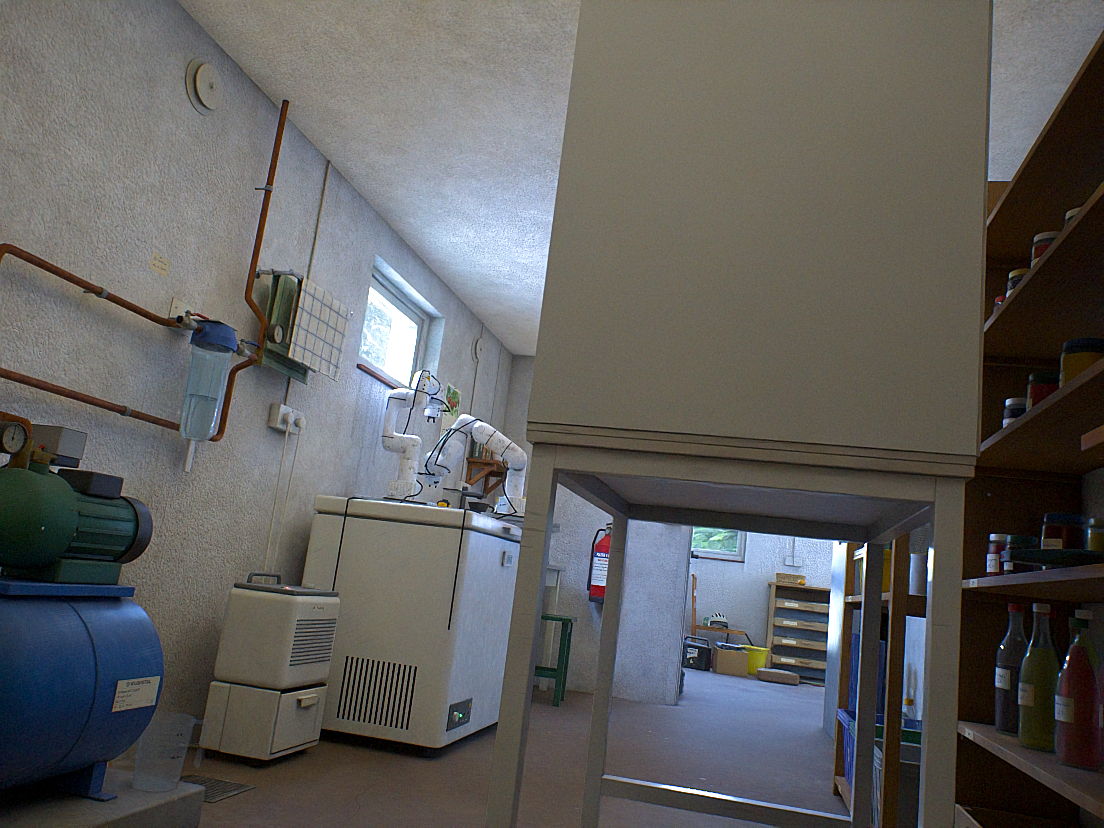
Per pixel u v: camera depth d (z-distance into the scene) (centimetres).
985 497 210.8
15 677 151.8
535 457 134.6
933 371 122.7
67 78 210.4
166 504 257.0
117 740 179.5
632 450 131.3
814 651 898.2
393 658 303.1
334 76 274.6
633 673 530.9
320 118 302.1
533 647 129.5
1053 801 194.6
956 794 198.9
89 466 226.5
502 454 371.3
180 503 263.2
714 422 128.0
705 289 132.6
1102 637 188.8
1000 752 162.6
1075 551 133.9
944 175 128.2
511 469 381.4
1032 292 173.3
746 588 925.6
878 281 127.1
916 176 129.1
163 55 241.8
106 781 193.5
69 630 167.2
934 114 130.5
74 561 176.7
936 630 117.1
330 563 315.5
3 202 195.6
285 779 248.2
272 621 263.6
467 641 314.3
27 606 163.2
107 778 195.9
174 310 253.5
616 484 176.3
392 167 333.0
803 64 136.8
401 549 310.9
